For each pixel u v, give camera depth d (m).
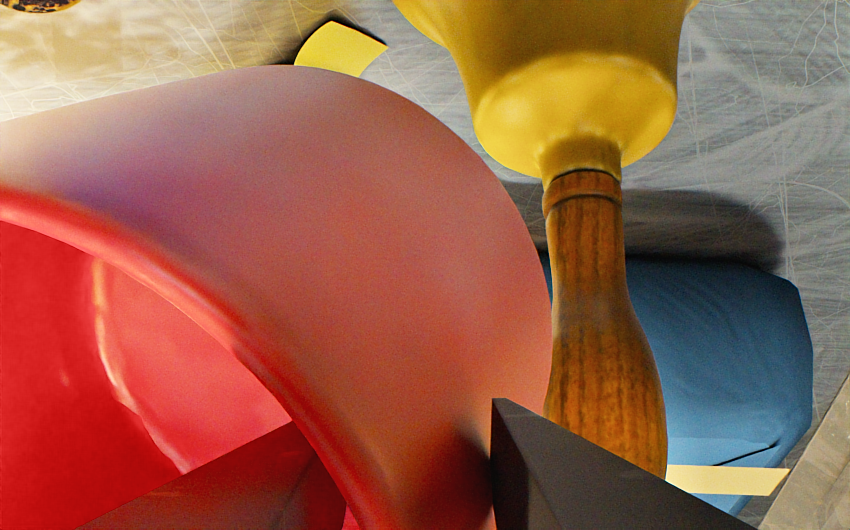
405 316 0.184
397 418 0.170
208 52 0.439
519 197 0.493
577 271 0.352
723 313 0.500
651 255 0.518
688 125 0.458
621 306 0.347
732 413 0.494
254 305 0.162
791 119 0.454
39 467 0.272
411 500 0.166
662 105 0.365
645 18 0.361
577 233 0.356
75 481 0.276
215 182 0.180
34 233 0.258
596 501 0.153
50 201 0.165
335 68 0.438
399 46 0.434
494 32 0.369
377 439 0.164
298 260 0.174
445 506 0.173
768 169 0.475
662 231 0.506
